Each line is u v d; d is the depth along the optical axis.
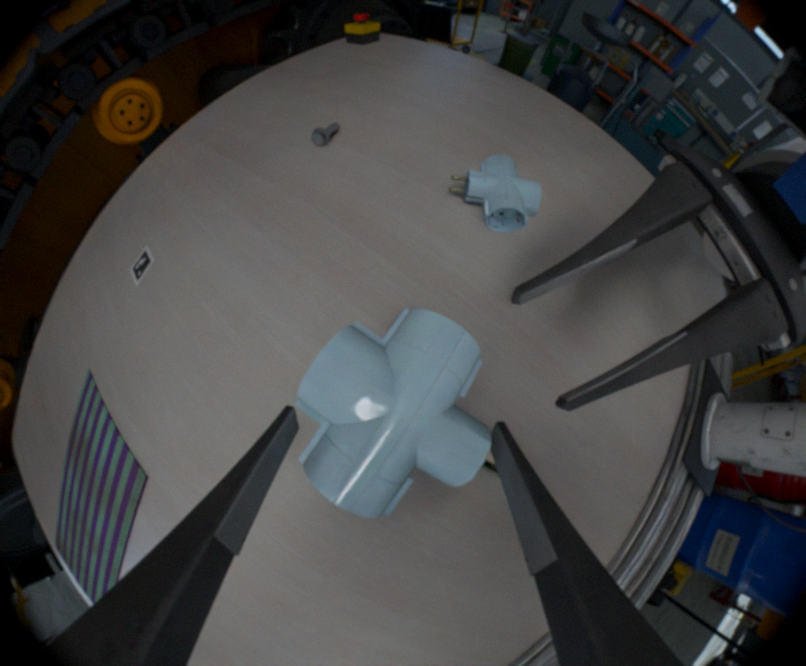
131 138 0.253
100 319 0.186
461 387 0.098
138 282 0.201
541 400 0.200
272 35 0.370
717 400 0.163
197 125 0.267
